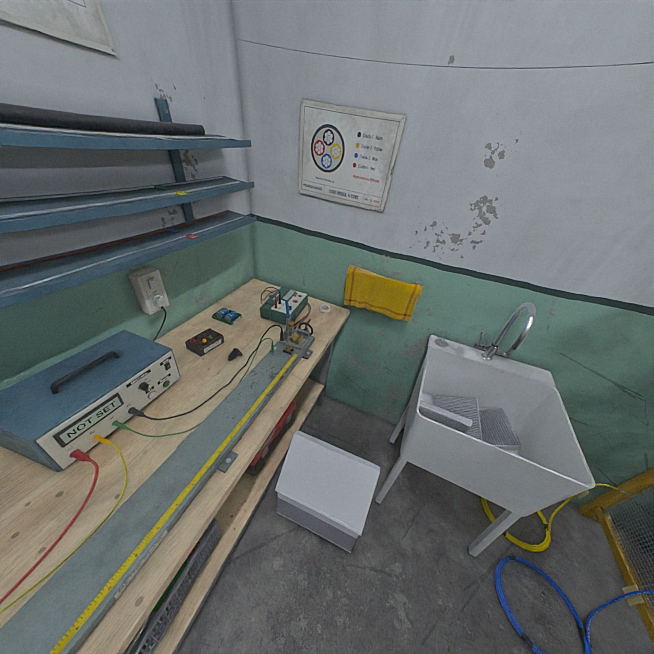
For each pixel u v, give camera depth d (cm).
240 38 119.6
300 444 135.8
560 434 118.9
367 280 143.2
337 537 143.1
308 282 168.1
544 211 110.4
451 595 141.2
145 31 92.7
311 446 134.5
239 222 125.4
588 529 173.7
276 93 123.6
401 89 107.5
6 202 72.7
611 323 122.5
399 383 183.8
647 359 125.5
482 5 92.9
